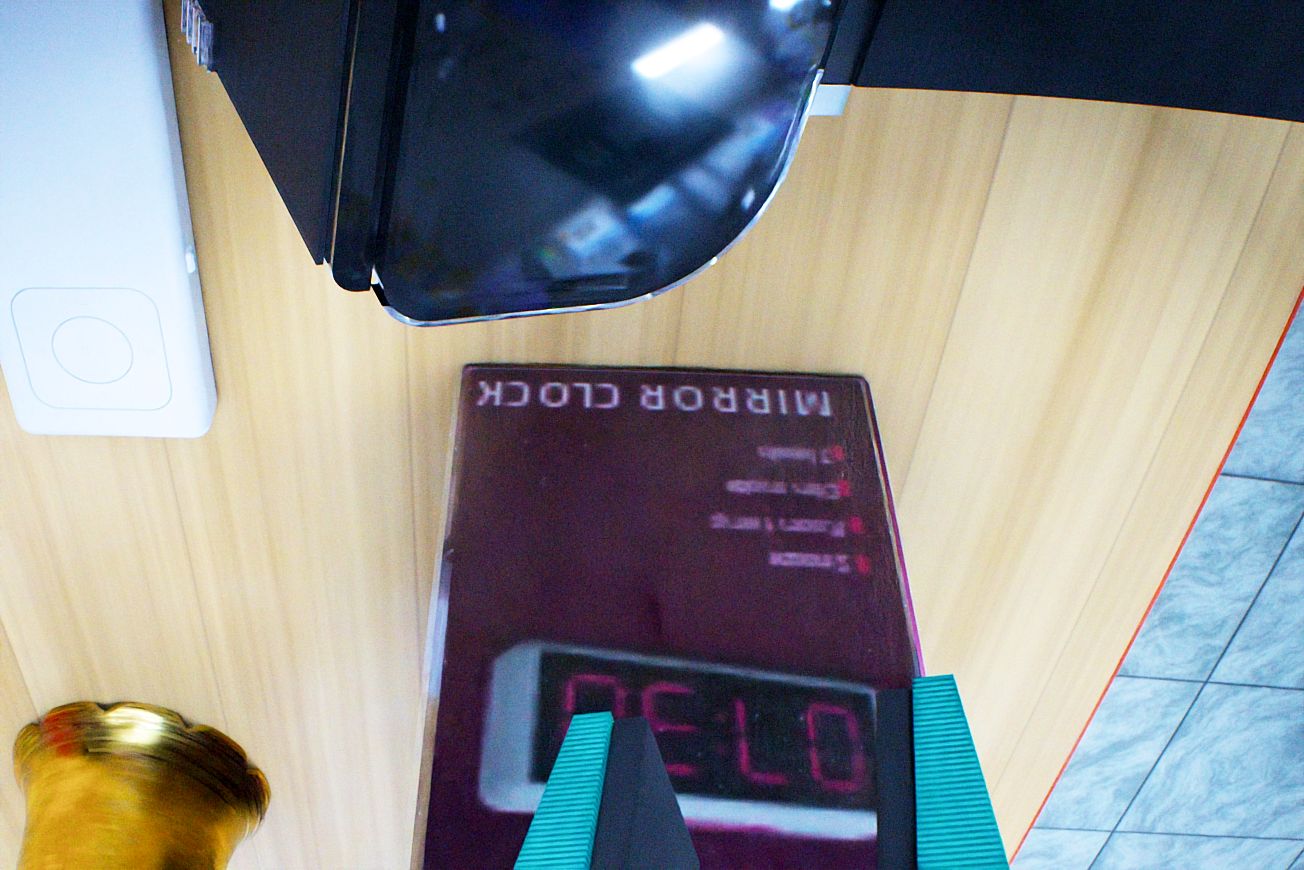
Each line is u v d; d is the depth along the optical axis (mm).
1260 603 1515
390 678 297
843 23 98
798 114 103
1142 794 1832
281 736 315
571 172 101
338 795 333
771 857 170
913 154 192
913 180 195
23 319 212
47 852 296
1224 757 1754
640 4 90
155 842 300
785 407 220
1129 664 1619
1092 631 272
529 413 220
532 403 221
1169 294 206
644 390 223
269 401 237
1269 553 1450
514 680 187
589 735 75
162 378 221
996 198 196
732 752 179
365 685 299
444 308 107
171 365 219
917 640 191
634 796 72
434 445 244
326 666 295
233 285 218
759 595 195
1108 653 277
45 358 218
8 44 173
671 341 223
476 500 208
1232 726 1701
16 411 228
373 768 324
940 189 196
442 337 225
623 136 99
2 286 207
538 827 72
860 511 205
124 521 262
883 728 69
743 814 173
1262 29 111
